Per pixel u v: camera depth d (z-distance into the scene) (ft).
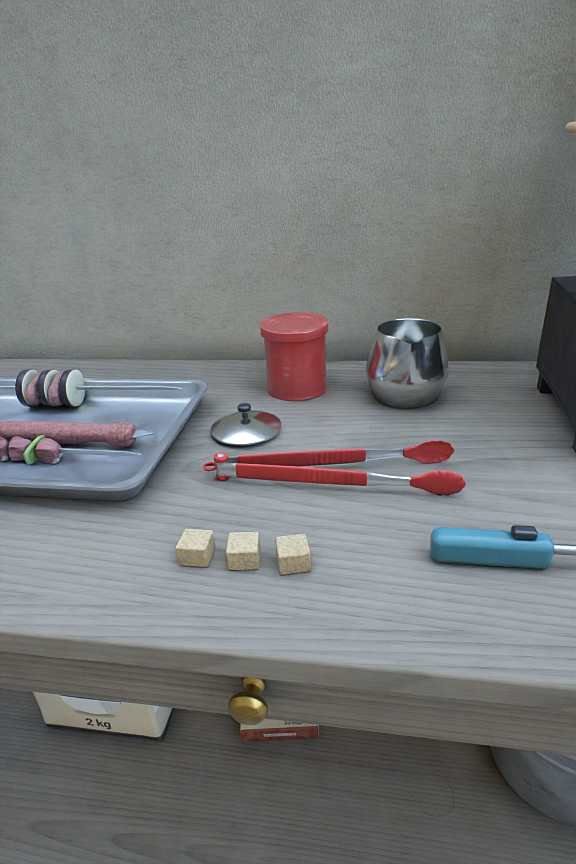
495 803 2.642
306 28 2.348
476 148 2.464
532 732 1.472
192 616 1.435
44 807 2.744
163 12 2.402
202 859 2.506
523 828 2.543
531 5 2.196
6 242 3.041
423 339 2.263
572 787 2.365
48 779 2.864
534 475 1.915
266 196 2.705
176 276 2.980
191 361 3.104
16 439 2.177
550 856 2.443
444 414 2.358
